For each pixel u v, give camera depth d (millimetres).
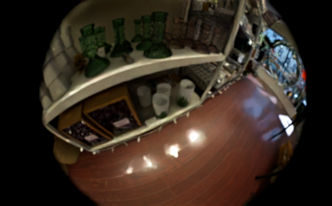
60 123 75
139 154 355
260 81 1364
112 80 127
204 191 215
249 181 170
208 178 277
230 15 191
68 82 79
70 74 100
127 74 140
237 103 698
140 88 437
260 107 701
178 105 492
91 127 176
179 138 450
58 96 52
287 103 713
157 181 262
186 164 345
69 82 83
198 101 536
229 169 297
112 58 168
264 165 209
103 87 122
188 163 349
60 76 51
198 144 430
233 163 322
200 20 481
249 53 663
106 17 194
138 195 174
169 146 412
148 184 241
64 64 68
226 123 538
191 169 324
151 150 383
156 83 582
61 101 55
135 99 491
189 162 353
